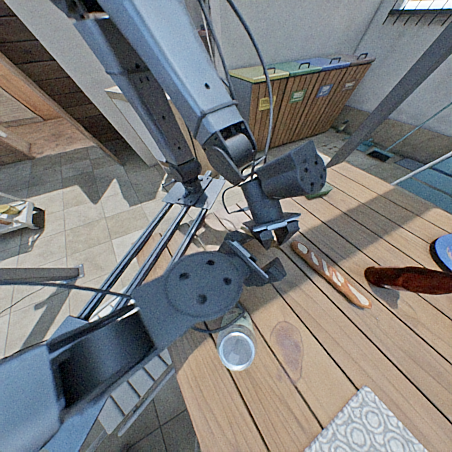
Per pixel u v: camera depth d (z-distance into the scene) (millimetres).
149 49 113
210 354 258
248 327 206
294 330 274
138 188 1527
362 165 1653
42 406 66
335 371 242
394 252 355
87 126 1849
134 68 163
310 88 1332
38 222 1306
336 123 2098
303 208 438
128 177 1634
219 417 218
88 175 1672
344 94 1582
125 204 1404
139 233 1215
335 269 335
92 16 2340
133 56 156
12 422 60
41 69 1347
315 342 264
